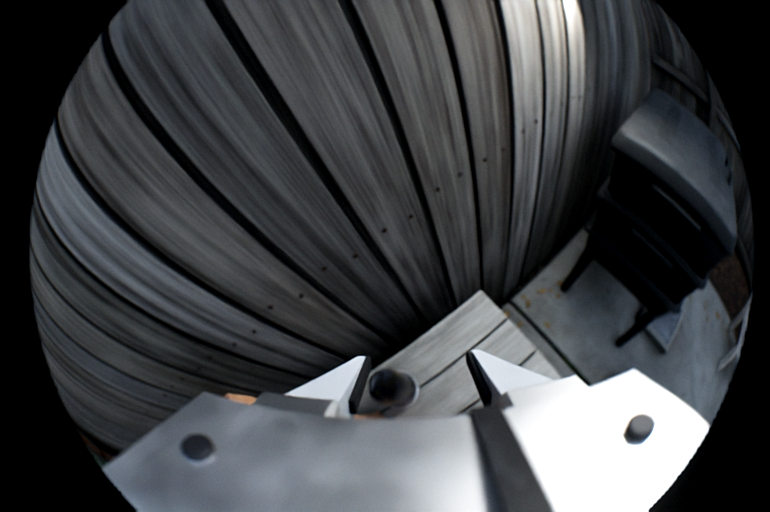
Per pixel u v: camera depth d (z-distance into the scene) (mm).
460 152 380
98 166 120
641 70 578
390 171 337
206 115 177
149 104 132
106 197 144
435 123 323
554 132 483
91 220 137
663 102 347
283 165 256
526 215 652
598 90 479
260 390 515
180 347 314
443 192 419
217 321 330
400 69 250
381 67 239
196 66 141
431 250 508
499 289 914
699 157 226
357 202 343
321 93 227
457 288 690
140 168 161
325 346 532
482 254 646
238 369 425
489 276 770
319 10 165
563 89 406
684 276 320
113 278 188
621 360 678
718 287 475
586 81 429
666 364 545
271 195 269
